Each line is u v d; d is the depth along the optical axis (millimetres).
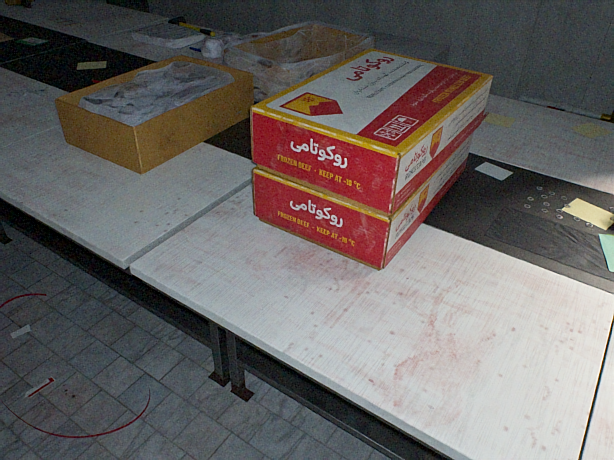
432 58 2601
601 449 879
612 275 1254
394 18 3561
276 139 1207
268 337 1068
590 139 1880
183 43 2642
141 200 1477
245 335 1089
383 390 967
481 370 1011
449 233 1385
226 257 1277
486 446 879
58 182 1547
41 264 2518
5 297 2326
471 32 3313
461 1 3255
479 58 3364
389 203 1104
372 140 1075
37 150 1709
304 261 1271
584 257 1310
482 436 894
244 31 4370
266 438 1793
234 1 4276
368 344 1059
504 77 3332
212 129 1805
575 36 2988
